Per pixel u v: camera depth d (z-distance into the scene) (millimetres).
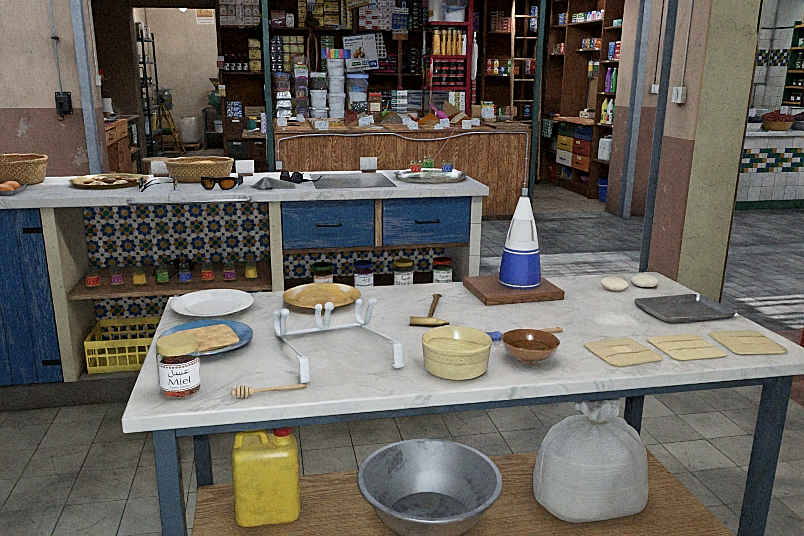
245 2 7922
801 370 1423
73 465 2525
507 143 6502
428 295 1814
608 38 7363
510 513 1757
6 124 5619
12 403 2910
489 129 6420
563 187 8543
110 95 8199
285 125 6569
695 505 1796
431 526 1566
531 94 8984
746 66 3417
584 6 8142
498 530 1691
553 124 8995
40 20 5460
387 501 1775
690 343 1489
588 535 1676
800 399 3084
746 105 3476
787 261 5333
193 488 2393
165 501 1269
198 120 12516
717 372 1383
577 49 8193
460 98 7466
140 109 8461
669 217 3701
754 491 1555
